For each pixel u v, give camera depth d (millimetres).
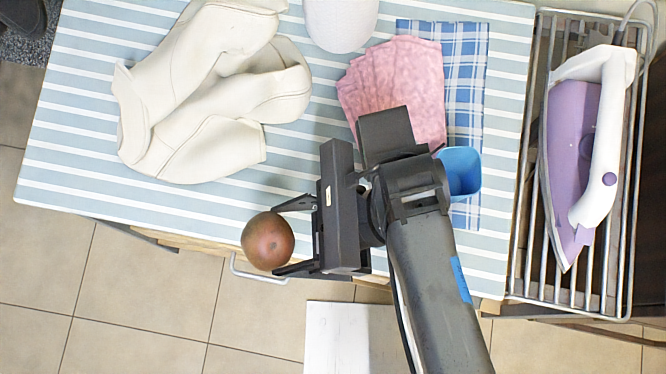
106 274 1737
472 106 942
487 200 915
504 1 976
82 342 1703
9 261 1752
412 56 925
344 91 933
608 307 911
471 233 907
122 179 939
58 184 940
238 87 860
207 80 928
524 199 1741
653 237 981
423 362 485
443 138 904
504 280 894
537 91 1322
